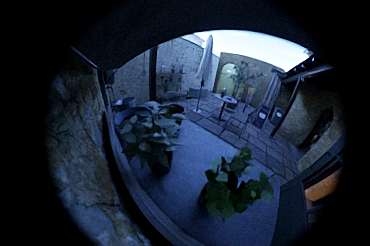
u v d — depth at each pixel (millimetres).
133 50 115
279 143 2139
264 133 2466
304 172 330
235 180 177
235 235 139
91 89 252
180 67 2755
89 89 233
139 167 316
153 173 313
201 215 210
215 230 163
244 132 2272
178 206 228
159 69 2281
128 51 113
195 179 327
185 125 618
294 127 2090
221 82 5069
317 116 1197
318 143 790
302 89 1376
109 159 271
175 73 2863
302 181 309
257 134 2319
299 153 1828
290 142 2357
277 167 1340
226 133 2090
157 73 2138
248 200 111
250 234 131
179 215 201
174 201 241
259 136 2250
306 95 1331
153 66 1242
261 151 1726
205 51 1588
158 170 264
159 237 133
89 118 191
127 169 216
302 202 191
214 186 121
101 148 240
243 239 121
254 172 371
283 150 1860
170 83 2976
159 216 134
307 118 1548
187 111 2704
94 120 246
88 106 188
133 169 299
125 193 224
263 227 140
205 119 2471
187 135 538
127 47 88
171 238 86
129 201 203
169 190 271
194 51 2767
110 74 761
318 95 905
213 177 141
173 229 116
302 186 280
